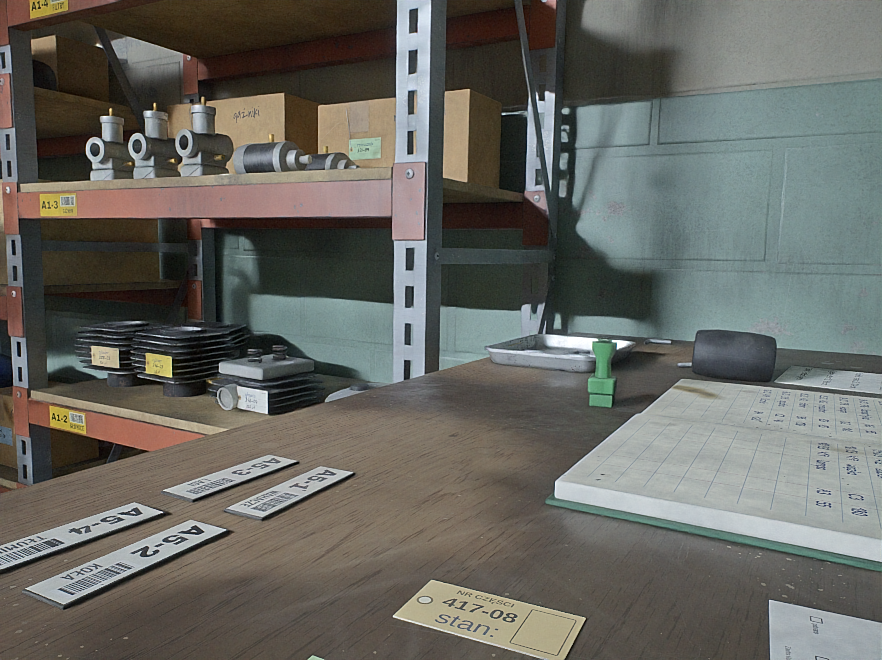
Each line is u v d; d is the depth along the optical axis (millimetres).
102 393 1366
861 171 1088
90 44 1960
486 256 1054
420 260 912
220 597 296
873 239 1089
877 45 1064
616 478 418
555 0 1234
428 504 408
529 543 357
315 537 359
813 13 1100
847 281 1110
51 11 1233
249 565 326
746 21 1147
